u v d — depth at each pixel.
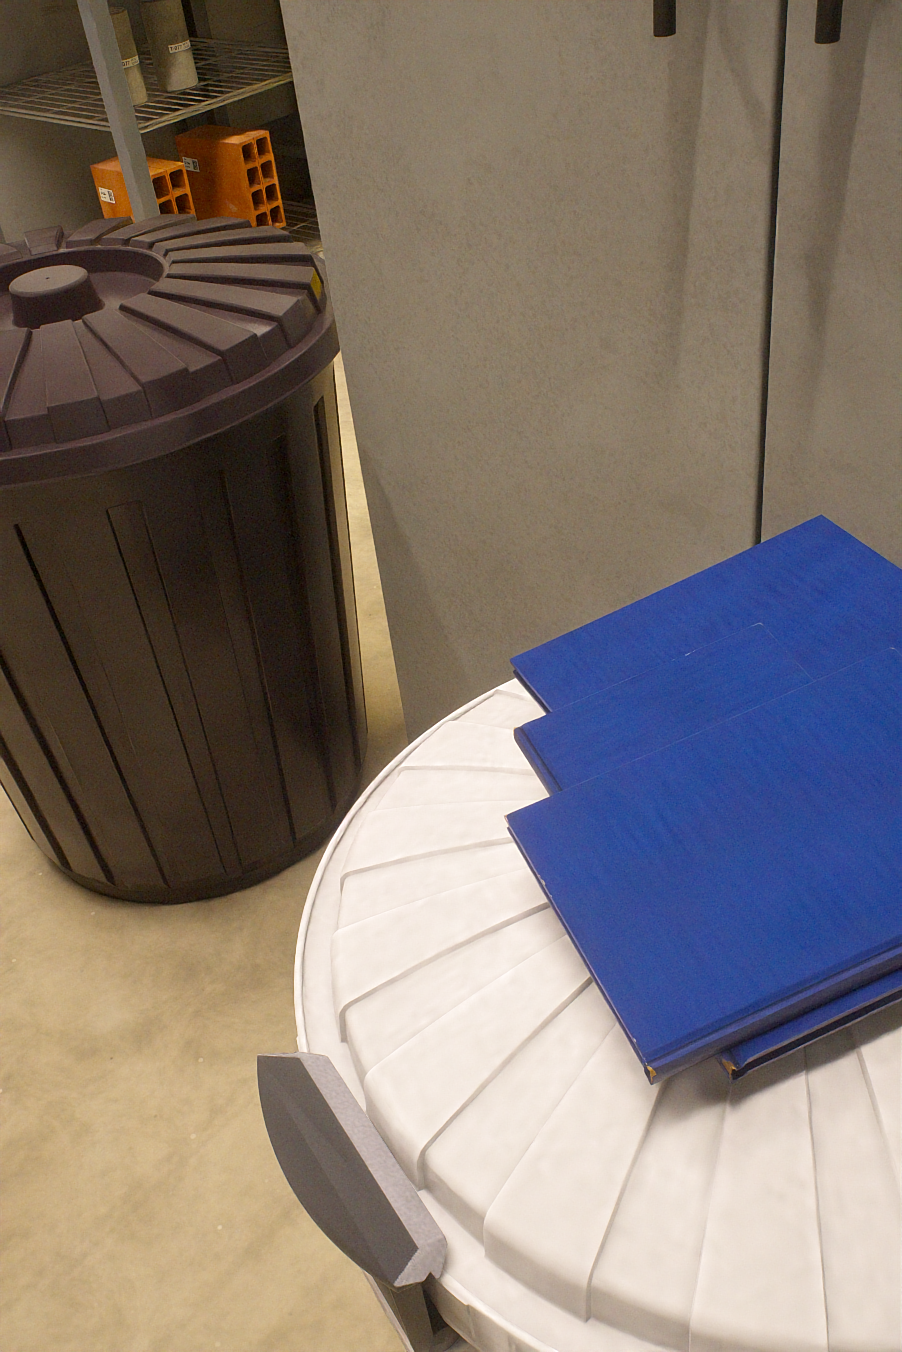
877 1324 0.427
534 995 0.521
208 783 1.247
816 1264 0.436
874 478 0.780
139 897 1.354
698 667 0.591
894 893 0.477
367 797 0.696
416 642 1.212
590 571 0.995
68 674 1.125
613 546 0.963
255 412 1.027
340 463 1.239
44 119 2.378
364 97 0.898
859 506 0.797
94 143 2.850
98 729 1.170
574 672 0.630
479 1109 0.500
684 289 0.801
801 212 0.722
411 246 0.943
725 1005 0.457
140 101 2.331
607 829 0.522
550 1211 0.465
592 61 0.762
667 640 0.633
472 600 1.118
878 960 0.459
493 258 0.894
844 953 0.463
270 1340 0.978
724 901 0.488
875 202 0.691
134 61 2.298
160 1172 1.103
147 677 1.137
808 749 0.532
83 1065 1.202
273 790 1.297
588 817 0.528
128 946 1.315
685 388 0.840
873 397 0.752
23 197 2.770
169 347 1.030
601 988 0.481
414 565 1.149
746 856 0.500
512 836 0.539
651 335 0.837
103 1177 1.105
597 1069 0.492
